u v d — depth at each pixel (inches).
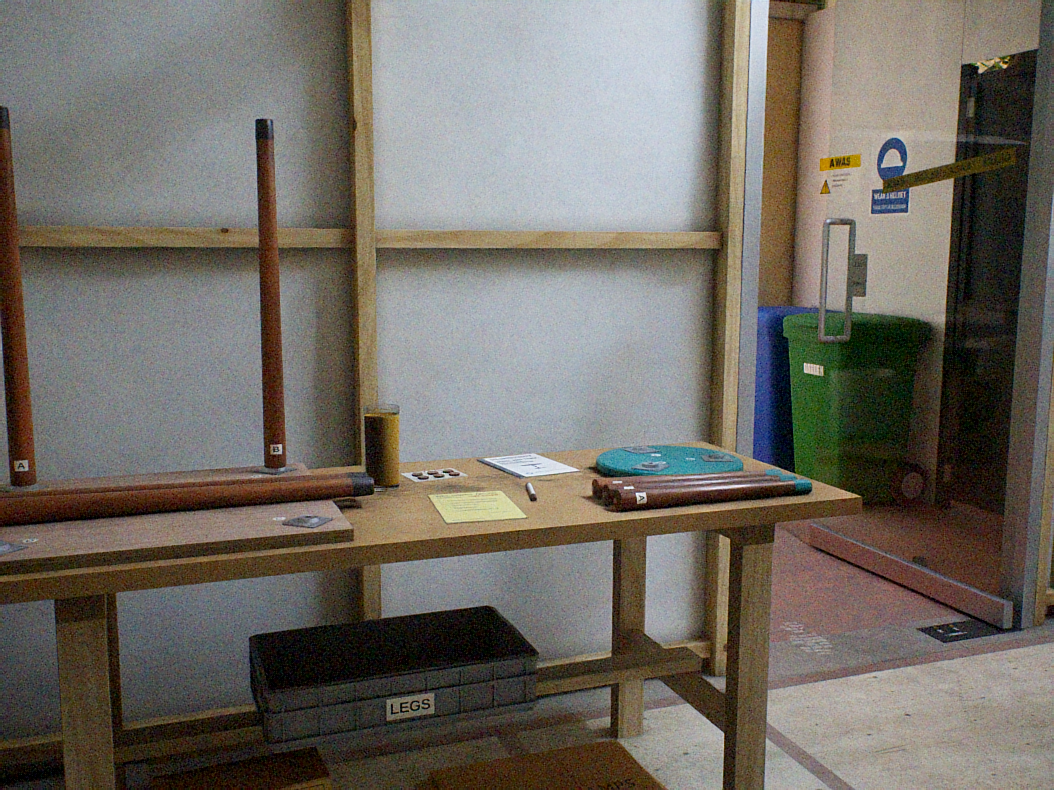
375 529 71.04
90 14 88.01
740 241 109.84
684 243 108.69
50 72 87.53
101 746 64.02
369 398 98.03
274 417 83.77
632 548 99.26
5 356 76.58
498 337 104.67
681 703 109.34
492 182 102.29
